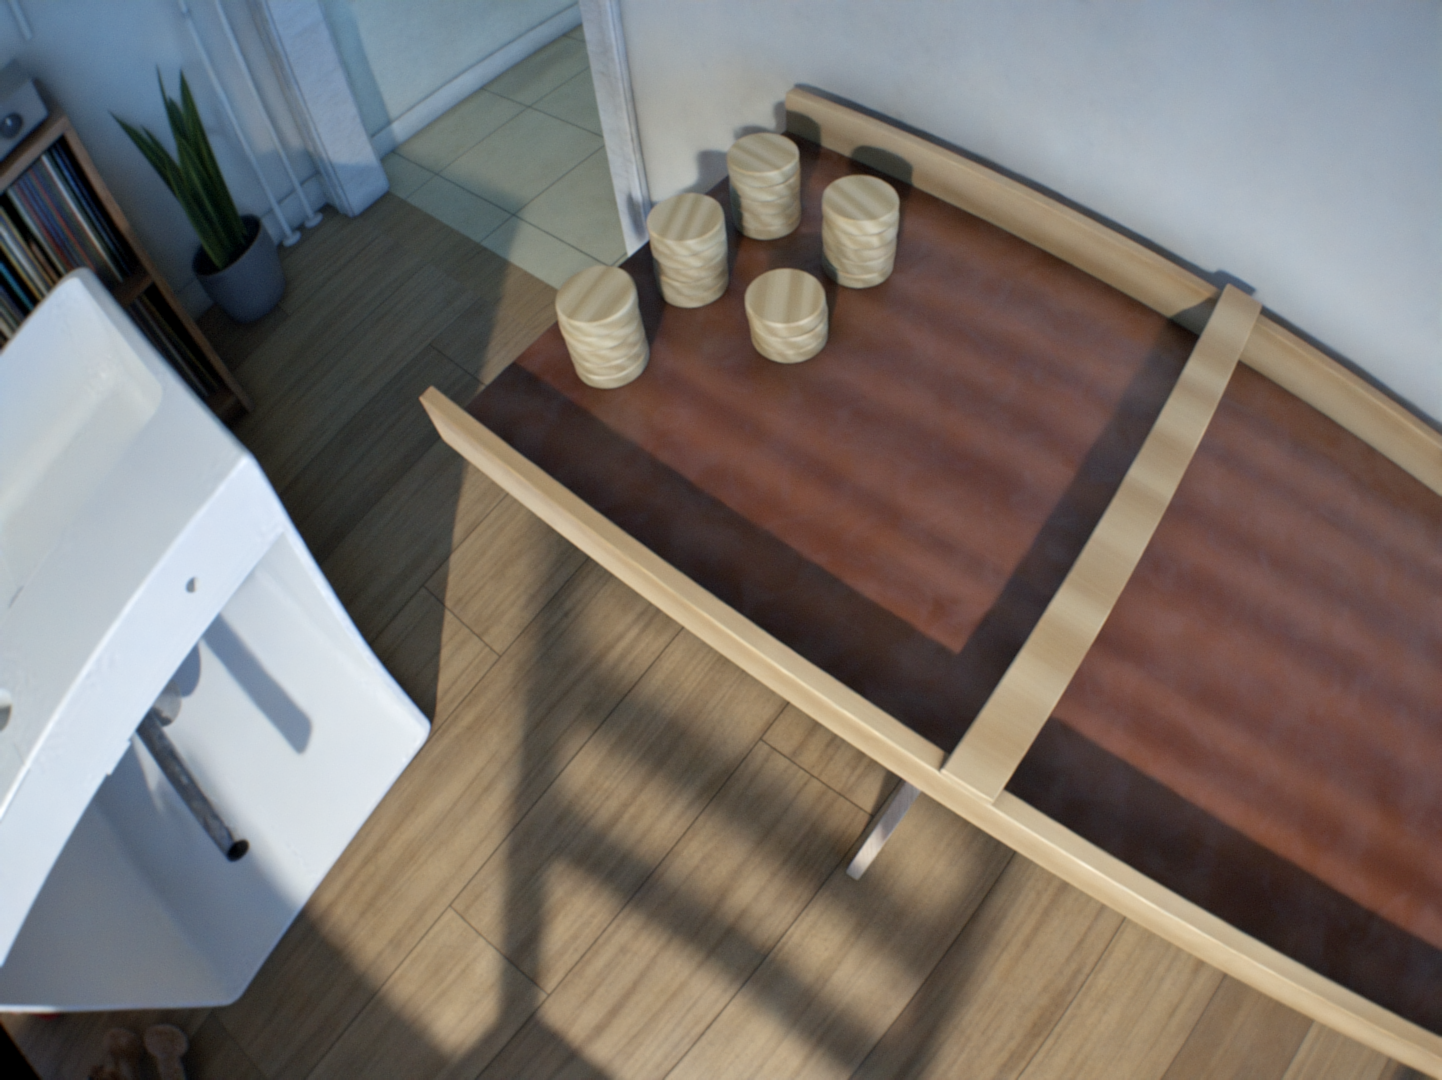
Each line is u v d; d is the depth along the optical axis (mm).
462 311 1572
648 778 1144
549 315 1561
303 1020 917
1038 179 641
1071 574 447
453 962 994
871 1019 977
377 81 1705
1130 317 605
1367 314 523
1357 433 555
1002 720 408
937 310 603
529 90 1960
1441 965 361
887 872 1082
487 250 1656
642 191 972
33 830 507
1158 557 507
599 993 987
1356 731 445
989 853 1093
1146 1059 927
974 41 575
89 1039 810
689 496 527
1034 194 613
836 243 583
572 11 2077
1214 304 569
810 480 533
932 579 501
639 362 564
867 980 1005
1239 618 486
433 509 1353
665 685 1213
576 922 1037
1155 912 372
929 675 472
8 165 745
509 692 1201
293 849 1041
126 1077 752
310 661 1195
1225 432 555
